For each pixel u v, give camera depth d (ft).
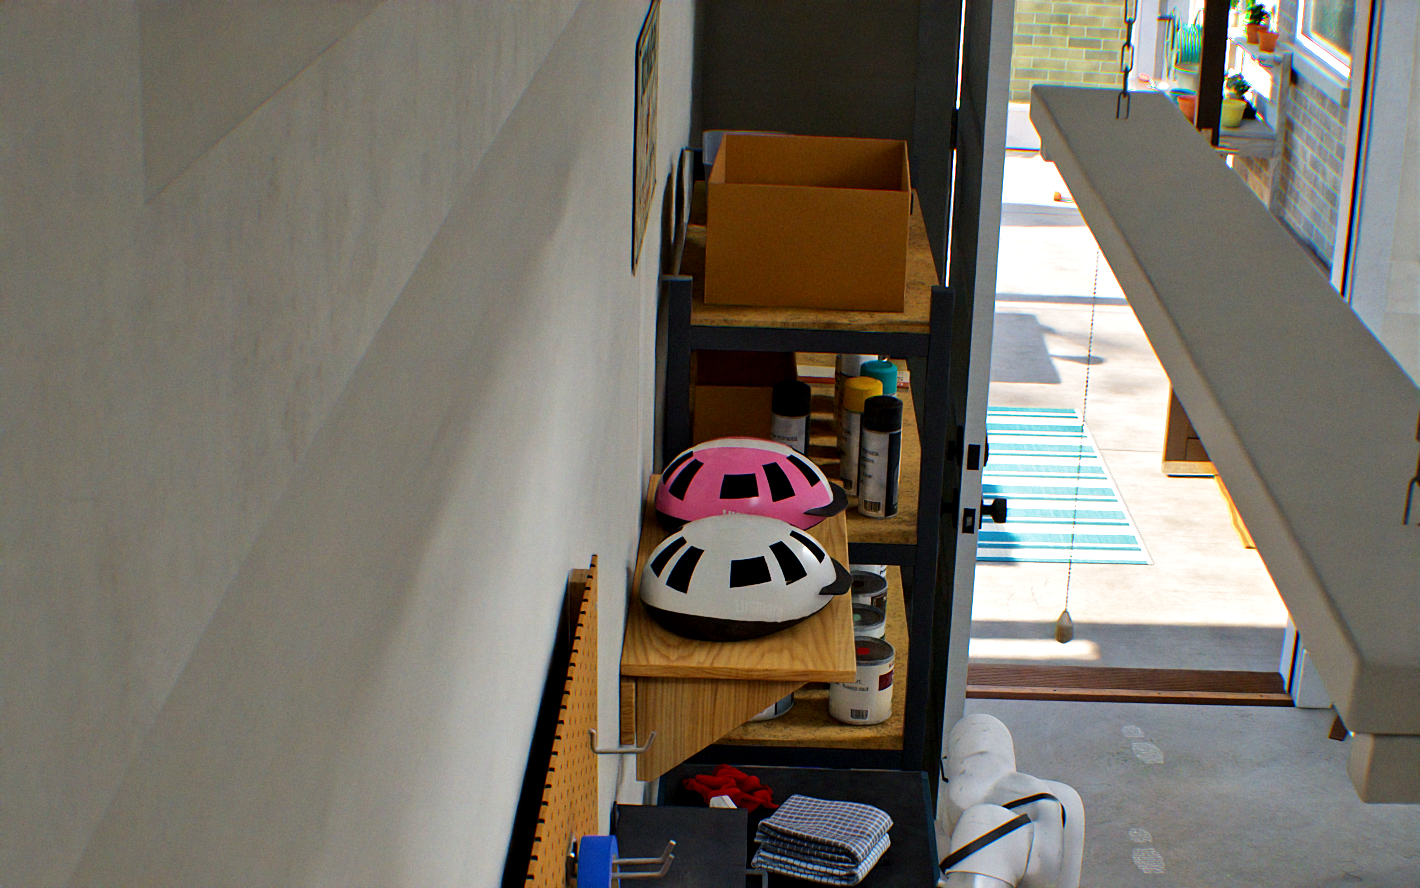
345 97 2.693
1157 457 25.600
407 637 3.416
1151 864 16.966
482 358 4.222
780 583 9.288
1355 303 18.061
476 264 4.066
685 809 8.971
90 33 1.621
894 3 17.084
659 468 12.205
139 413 1.842
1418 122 17.476
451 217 3.705
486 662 4.471
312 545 2.639
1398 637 2.765
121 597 1.809
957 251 16.754
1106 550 22.846
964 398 15.091
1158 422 26.775
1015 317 30.702
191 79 1.944
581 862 5.632
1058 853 7.728
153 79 1.816
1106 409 27.139
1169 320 4.072
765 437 12.380
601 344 7.396
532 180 4.974
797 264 11.326
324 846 2.764
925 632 11.904
